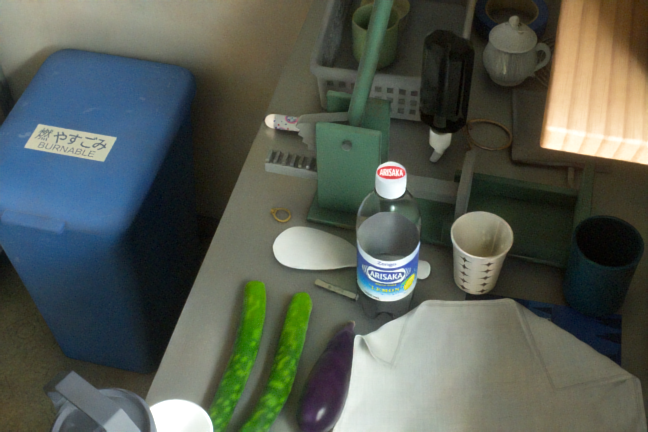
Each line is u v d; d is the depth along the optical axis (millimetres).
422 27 1503
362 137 1144
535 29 1463
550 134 646
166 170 1816
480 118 1365
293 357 1090
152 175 1696
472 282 1154
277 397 1057
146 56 1911
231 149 2051
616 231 1122
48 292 1858
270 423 1046
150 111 1761
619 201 1269
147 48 1894
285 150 1337
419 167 1313
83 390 758
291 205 1272
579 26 711
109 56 1869
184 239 2040
